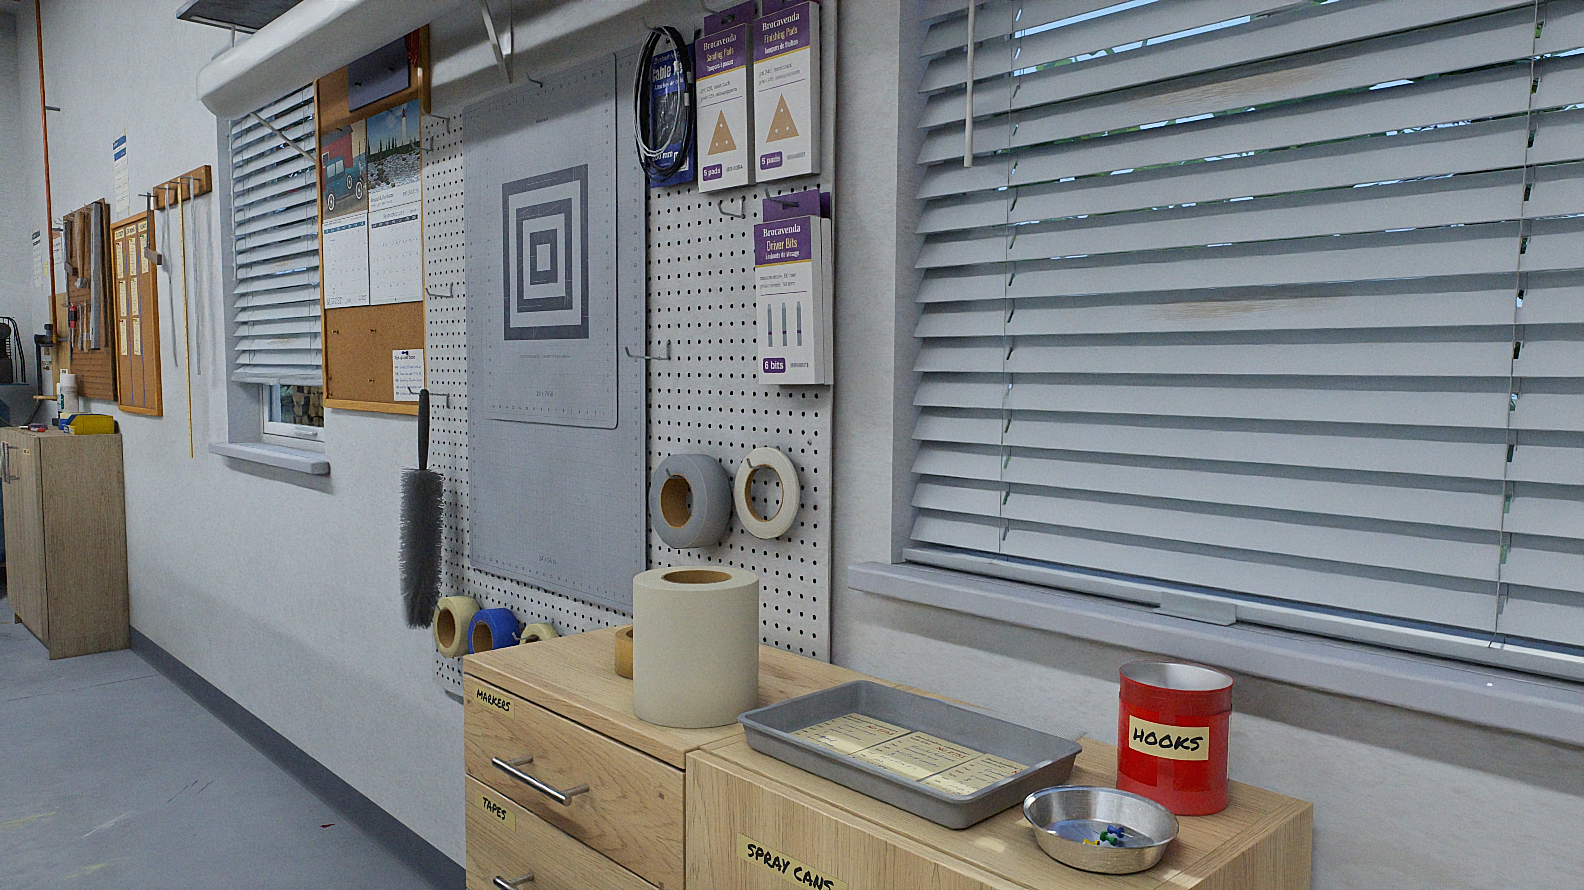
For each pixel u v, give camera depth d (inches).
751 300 60.48
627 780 47.11
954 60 52.75
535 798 53.09
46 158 195.62
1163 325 44.88
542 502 77.49
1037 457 50.27
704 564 64.77
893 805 38.43
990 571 51.19
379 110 96.52
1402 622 39.78
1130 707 38.93
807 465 57.84
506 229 79.15
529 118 76.04
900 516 55.43
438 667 92.18
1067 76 48.09
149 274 156.44
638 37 66.96
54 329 198.01
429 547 86.79
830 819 37.90
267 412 135.24
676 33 62.58
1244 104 41.93
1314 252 40.86
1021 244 50.05
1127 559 46.78
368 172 98.77
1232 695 42.38
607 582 71.83
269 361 125.72
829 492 56.77
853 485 56.78
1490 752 36.10
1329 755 39.84
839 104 56.16
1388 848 38.55
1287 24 41.21
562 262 73.80
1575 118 35.00
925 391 54.63
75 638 172.72
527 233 77.00
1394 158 38.56
